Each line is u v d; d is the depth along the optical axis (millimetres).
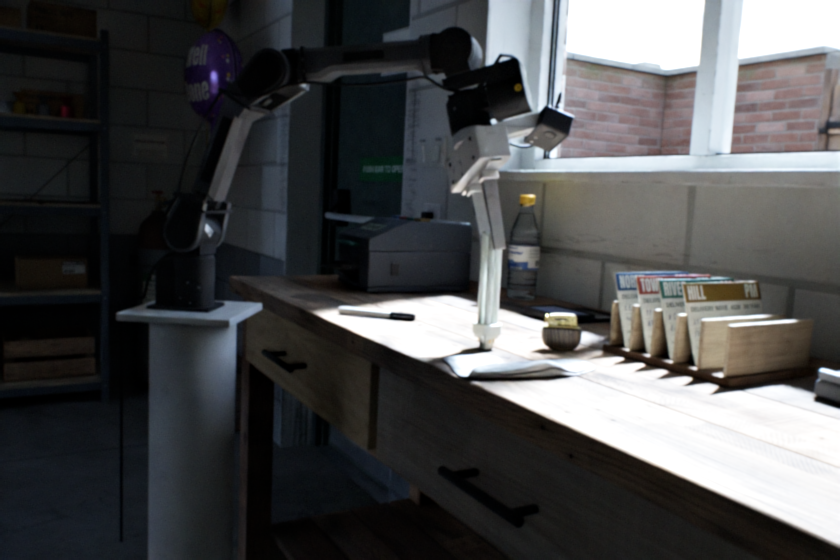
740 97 5419
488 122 1023
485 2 1794
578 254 1524
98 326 4095
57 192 3913
